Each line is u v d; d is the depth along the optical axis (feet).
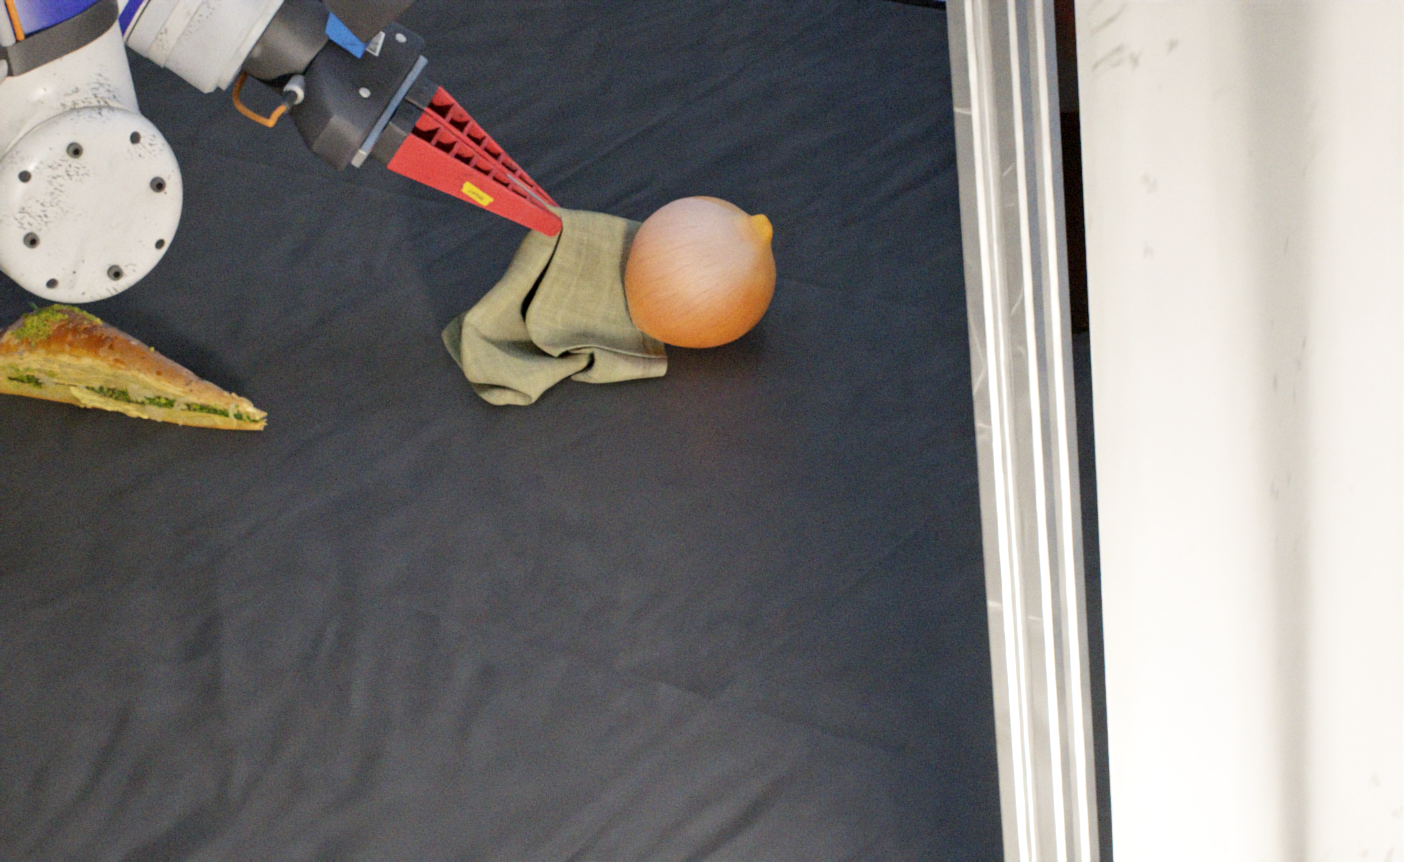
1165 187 3.017
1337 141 3.354
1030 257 2.992
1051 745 3.213
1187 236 3.055
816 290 6.464
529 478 5.941
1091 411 5.957
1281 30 3.164
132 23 6.062
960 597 5.471
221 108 7.510
